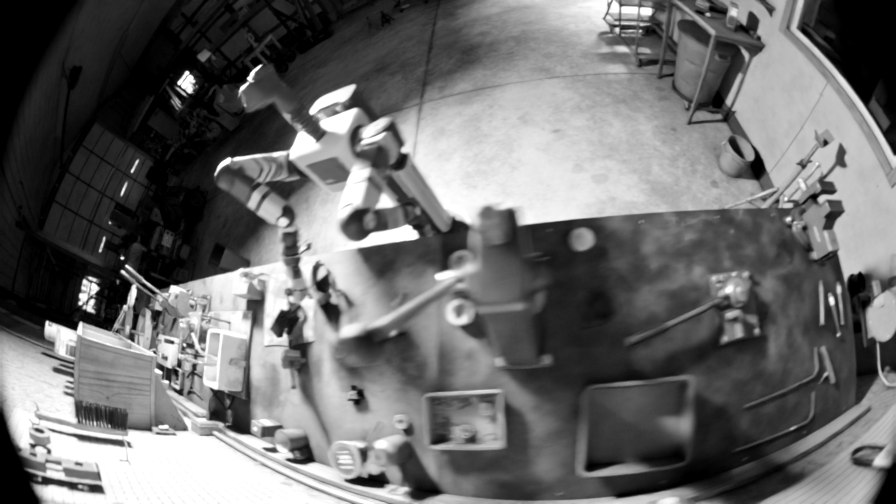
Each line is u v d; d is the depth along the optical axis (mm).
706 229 625
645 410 554
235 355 932
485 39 2677
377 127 719
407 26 3464
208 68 5579
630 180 1661
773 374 436
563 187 1795
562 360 663
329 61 3889
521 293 367
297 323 953
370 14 4420
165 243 3075
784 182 857
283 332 897
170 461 382
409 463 686
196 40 4439
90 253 4044
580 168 1800
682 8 992
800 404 359
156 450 391
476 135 2164
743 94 1156
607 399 595
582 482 546
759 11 534
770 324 479
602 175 1734
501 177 1963
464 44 2748
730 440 438
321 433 791
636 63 1956
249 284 1003
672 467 441
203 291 1293
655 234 676
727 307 541
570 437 596
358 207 628
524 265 379
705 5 851
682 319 549
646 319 624
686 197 1498
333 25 5043
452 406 704
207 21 3833
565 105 2012
